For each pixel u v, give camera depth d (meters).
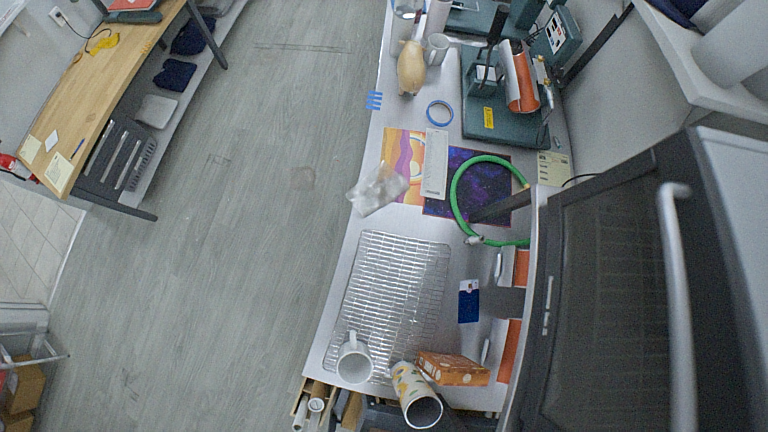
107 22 1.616
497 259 0.521
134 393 0.981
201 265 1.414
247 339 1.142
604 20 0.495
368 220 0.690
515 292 0.475
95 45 1.494
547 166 0.618
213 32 2.204
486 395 0.350
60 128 1.162
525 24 0.833
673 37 0.173
